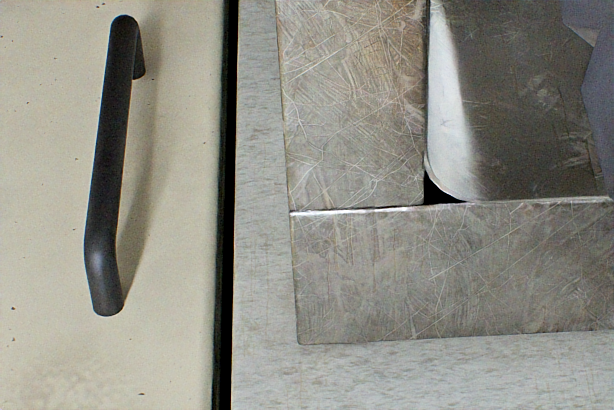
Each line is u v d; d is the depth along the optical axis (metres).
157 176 0.939
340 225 0.773
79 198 0.924
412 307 0.817
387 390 0.816
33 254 0.887
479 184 0.778
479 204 0.771
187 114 0.984
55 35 1.049
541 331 0.837
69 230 0.903
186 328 0.843
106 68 0.942
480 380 0.822
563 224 0.783
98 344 0.834
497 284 0.810
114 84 0.925
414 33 0.695
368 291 0.807
